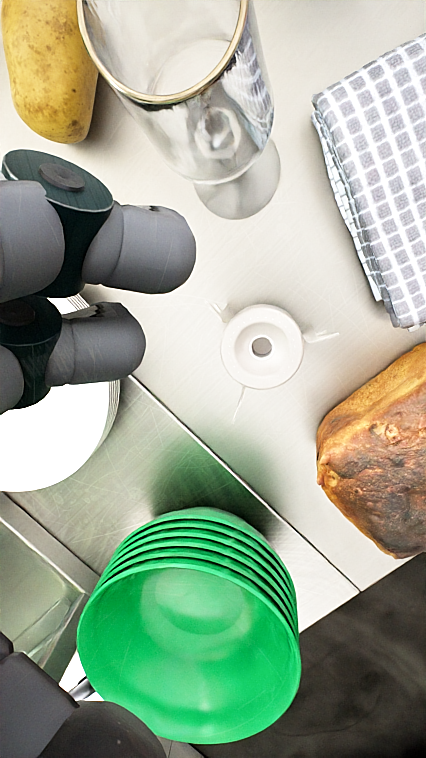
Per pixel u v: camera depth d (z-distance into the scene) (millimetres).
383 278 309
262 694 358
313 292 374
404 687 1525
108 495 459
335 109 277
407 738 1588
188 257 71
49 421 408
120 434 437
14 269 52
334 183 336
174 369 410
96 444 389
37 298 71
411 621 1444
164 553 322
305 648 1533
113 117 355
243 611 389
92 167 368
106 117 356
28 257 53
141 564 321
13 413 410
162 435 431
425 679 1503
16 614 484
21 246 52
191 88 123
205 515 369
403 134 274
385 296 328
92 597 326
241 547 340
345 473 329
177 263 70
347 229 356
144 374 415
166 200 368
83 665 347
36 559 458
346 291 370
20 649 488
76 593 464
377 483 319
